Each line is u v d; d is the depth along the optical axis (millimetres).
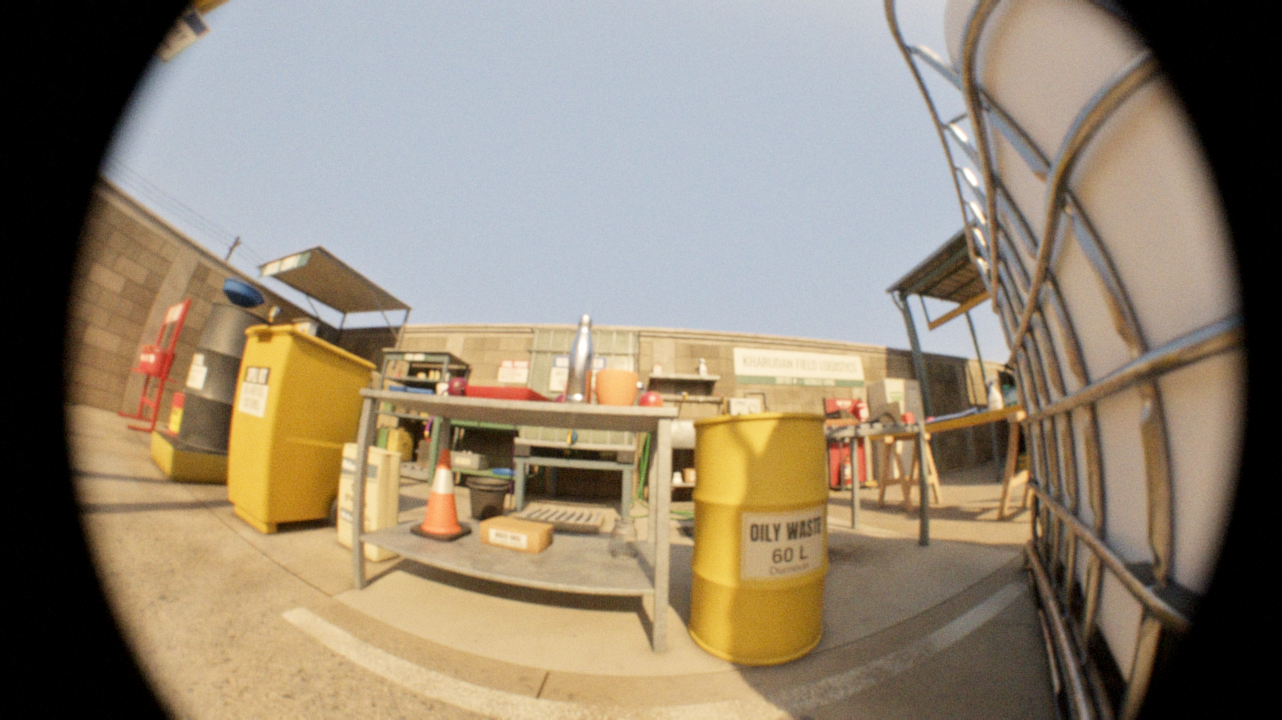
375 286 2985
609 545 948
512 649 488
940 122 353
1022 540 613
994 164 263
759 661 471
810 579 529
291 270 2166
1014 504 1048
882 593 675
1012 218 268
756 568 547
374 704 196
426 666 342
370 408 661
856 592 730
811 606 521
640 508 2687
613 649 551
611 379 739
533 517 1680
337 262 2270
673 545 1499
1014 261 343
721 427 685
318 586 414
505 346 3748
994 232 382
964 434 3838
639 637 613
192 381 499
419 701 249
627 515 2121
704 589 614
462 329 3776
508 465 3327
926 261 3370
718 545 613
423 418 2842
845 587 786
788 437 617
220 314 649
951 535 975
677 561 1238
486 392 759
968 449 3753
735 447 648
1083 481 183
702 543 660
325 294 2946
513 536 793
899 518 1532
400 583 627
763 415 631
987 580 497
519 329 3828
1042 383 351
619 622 686
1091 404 160
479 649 456
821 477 623
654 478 1086
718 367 3856
